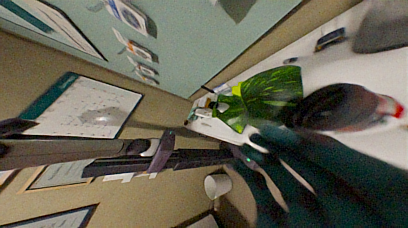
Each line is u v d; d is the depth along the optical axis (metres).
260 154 0.060
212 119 0.430
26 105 0.436
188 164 0.572
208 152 0.770
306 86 0.170
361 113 0.073
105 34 0.312
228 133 0.294
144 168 0.450
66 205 0.483
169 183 0.805
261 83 0.197
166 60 0.386
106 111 0.591
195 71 0.424
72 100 0.512
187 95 0.784
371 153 0.095
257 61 0.321
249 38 0.239
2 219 0.387
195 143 0.998
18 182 0.412
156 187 0.742
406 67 0.100
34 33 0.374
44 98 0.460
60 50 0.487
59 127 0.481
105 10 0.237
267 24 0.203
